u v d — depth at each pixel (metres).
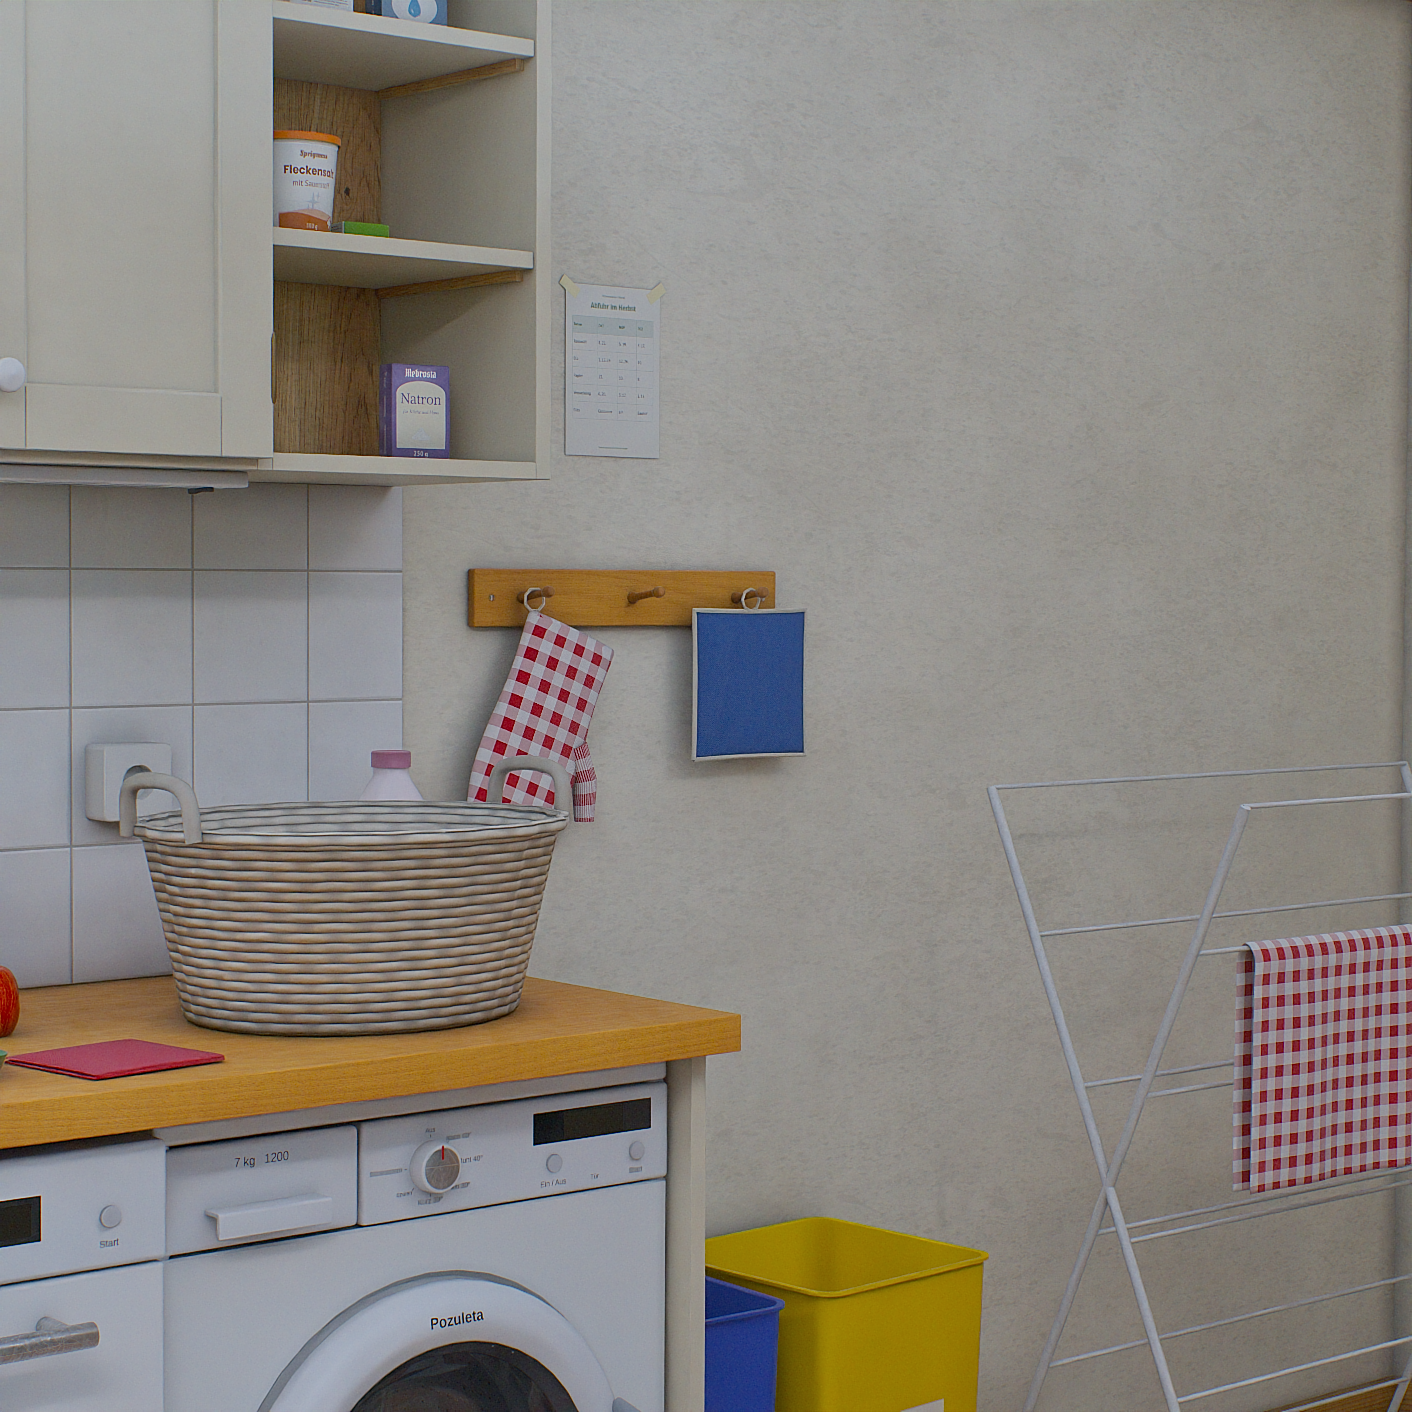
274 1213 2.643
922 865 3.968
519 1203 2.862
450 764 3.455
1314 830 4.516
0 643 3.066
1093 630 4.174
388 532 3.377
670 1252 2.987
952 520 3.982
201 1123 2.623
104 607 3.143
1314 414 4.481
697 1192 2.965
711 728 3.651
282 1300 2.687
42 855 3.106
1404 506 4.636
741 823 3.754
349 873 2.739
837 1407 3.440
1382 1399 4.656
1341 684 4.547
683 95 3.650
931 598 3.961
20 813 3.087
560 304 3.536
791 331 3.780
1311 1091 3.735
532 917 2.917
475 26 3.201
